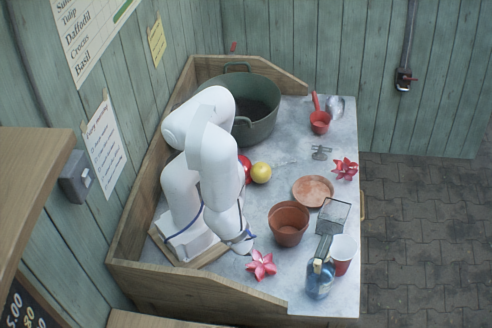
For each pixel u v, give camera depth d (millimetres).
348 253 1112
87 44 853
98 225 980
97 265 970
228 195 896
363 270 2075
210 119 873
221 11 2069
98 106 942
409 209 2317
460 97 2219
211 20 1913
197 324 1003
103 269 1003
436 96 2239
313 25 2060
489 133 2712
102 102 956
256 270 1114
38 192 413
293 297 1088
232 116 940
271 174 1389
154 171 1280
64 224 818
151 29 1216
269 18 2068
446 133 2413
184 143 842
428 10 1884
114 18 963
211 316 1183
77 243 874
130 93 1118
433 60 2081
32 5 629
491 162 2522
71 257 846
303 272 1138
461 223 2218
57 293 780
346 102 1624
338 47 2128
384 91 2277
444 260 2066
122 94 1068
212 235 1184
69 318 821
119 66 1033
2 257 353
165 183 1010
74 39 796
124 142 1103
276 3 2000
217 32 2052
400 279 2018
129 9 1040
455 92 2196
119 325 999
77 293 866
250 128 1393
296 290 1102
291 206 1204
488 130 2733
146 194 1224
